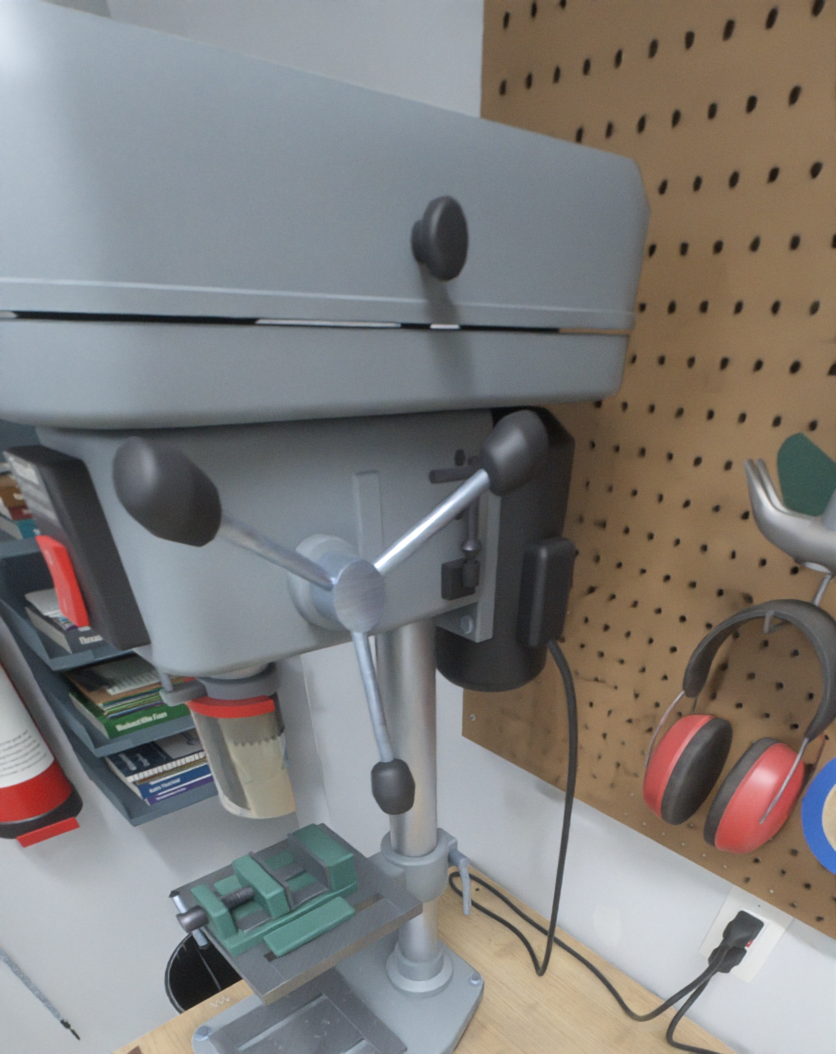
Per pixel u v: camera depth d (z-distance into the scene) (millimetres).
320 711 1092
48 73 160
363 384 254
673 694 525
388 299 241
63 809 933
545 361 305
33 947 1194
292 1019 687
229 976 1442
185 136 181
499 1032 714
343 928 485
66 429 239
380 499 302
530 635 434
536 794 764
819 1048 632
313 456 273
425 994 709
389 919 493
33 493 255
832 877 502
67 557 265
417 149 222
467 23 411
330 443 274
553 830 774
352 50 476
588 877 770
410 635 409
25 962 1202
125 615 280
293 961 459
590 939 833
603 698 583
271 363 228
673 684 521
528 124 395
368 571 288
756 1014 674
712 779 509
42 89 160
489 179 242
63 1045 1387
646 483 454
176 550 262
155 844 1248
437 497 329
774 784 432
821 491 378
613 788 632
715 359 384
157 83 173
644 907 721
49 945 1215
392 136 216
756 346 366
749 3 302
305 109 197
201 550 267
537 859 831
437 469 304
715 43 317
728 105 325
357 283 232
